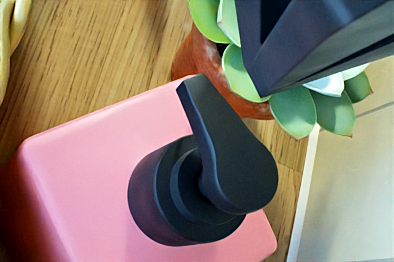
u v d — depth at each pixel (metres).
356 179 0.341
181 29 0.373
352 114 0.300
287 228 0.374
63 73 0.327
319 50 0.084
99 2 0.349
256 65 0.123
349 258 0.319
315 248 0.351
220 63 0.291
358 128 0.358
